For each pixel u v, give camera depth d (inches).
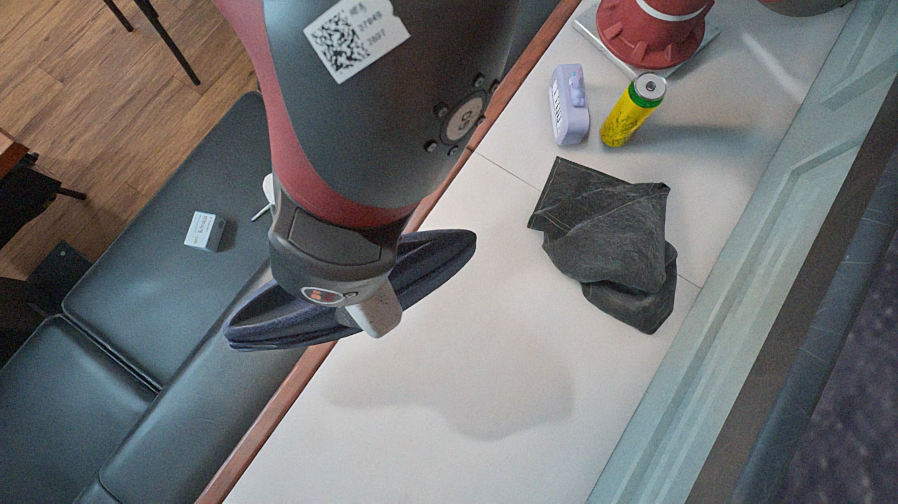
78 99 71.78
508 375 27.42
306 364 27.60
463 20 4.79
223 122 50.17
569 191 29.95
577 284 28.73
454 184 30.50
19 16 75.81
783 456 11.36
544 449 26.37
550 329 28.06
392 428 26.75
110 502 27.69
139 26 75.04
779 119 31.41
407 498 25.82
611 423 26.68
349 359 27.76
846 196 14.69
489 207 30.07
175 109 71.13
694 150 30.91
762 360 13.61
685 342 26.31
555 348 27.78
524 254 29.26
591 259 27.33
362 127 5.55
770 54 32.69
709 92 31.99
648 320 27.39
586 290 28.15
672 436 20.83
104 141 69.91
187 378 29.46
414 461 26.29
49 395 42.97
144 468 28.08
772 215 24.29
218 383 29.30
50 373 43.62
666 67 31.51
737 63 32.54
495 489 25.88
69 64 73.39
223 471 26.17
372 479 26.08
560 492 25.80
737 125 31.34
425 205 30.04
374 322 11.50
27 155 44.75
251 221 47.00
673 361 26.26
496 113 31.68
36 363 43.91
